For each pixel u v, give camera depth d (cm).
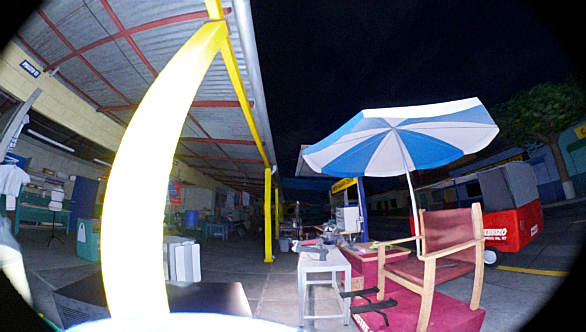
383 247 125.0
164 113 43.6
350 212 282.2
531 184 127.6
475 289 55.4
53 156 258.3
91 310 32.5
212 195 747.6
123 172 35.0
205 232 586.3
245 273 246.1
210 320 13.3
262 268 278.7
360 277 182.8
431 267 66.1
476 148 151.3
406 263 106.3
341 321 98.7
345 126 121.6
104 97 176.2
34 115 240.2
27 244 92.6
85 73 120.6
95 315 31.7
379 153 245.3
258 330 12.2
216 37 70.2
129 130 40.4
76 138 438.1
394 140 217.7
